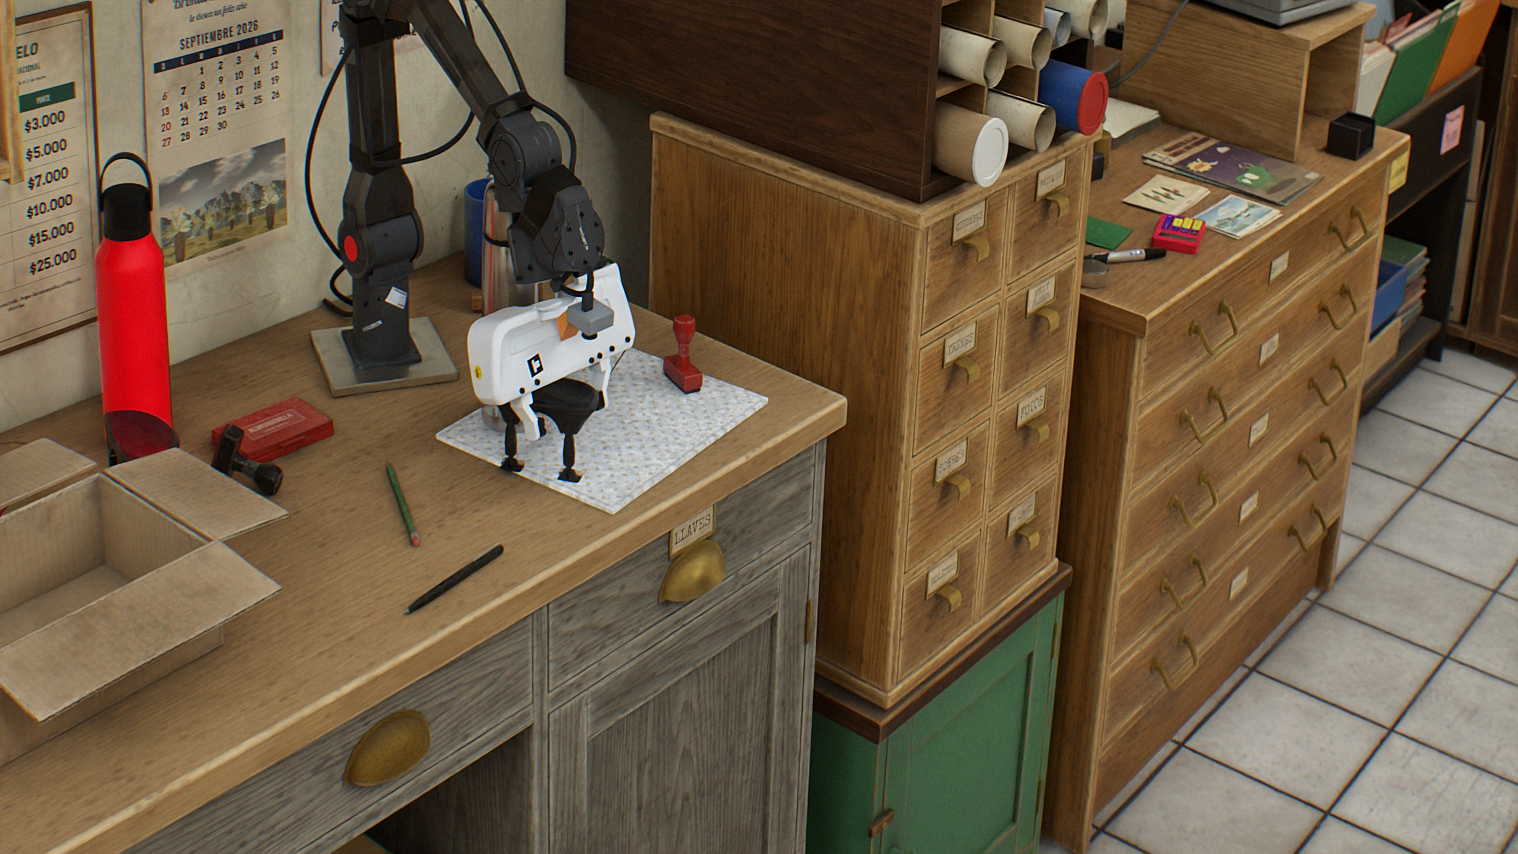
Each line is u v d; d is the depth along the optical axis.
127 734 1.616
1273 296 3.258
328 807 1.742
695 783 2.249
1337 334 3.567
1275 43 3.420
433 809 2.104
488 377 1.989
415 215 2.261
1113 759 3.176
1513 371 4.843
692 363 2.360
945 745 2.706
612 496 2.054
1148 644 3.115
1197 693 3.435
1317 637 3.699
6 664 1.516
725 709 2.271
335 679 1.723
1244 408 3.251
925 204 2.382
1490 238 4.807
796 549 2.315
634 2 2.599
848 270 2.449
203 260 2.241
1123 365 2.866
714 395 2.281
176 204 2.193
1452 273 4.797
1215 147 3.462
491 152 2.041
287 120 2.308
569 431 2.058
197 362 2.241
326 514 1.973
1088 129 2.589
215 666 1.719
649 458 2.134
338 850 2.101
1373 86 3.987
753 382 2.329
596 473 2.094
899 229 2.391
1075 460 2.946
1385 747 3.389
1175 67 3.544
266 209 2.306
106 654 1.553
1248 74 3.461
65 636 1.561
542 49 2.658
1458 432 4.519
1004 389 2.637
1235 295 3.118
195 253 2.229
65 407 2.115
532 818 2.001
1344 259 3.517
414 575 1.890
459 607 1.848
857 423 2.485
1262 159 3.425
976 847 2.857
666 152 2.596
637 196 2.887
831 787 2.593
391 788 1.808
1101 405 2.901
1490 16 4.585
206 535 1.733
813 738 2.596
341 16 2.180
